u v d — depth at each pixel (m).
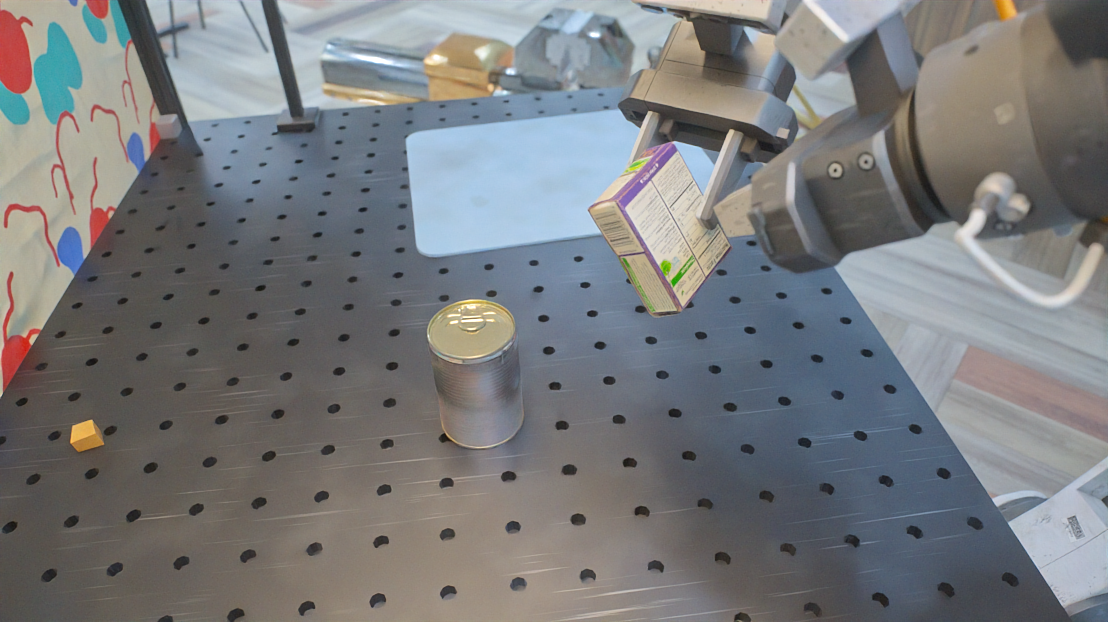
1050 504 0.764
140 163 1.055
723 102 0.459
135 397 0.701
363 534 0.580
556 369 0.718
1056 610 0.514
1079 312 1.955
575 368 0.718
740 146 0.465
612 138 1.079
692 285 0.470
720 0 0.416
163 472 0.630
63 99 0.863
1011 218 0.282
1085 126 0.245
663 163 0.461
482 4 4.061
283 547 0.572
